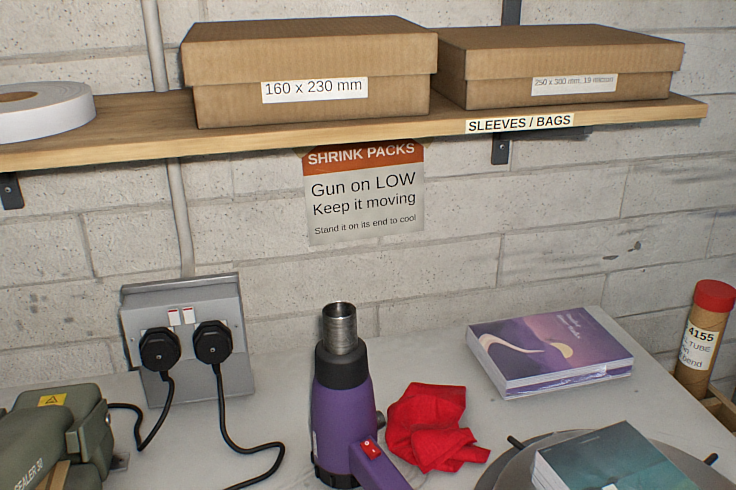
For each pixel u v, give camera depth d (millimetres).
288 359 964
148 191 876
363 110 648
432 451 758
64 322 934
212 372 857
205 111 617
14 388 899
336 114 645
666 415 836
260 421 838
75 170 839
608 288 1159
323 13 824
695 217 1132
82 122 651
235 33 636
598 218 1079
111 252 903
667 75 721
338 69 619
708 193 1114
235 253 950
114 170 852
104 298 932
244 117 627
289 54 603
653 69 707
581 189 1045
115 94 788
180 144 596
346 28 660
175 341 761
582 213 1067
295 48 601
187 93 784
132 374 931
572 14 904
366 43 613
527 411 850
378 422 749
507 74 669
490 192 1006
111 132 622
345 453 698
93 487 677
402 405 807
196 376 854
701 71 997
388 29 648
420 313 1081
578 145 1006
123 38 780
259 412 854
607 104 710
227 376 866
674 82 995
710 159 1081
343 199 950
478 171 984
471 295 1089
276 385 907
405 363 952
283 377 924
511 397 873
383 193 961
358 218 970
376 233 989
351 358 658
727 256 1198
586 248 1103
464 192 995
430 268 1045
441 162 962
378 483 652
